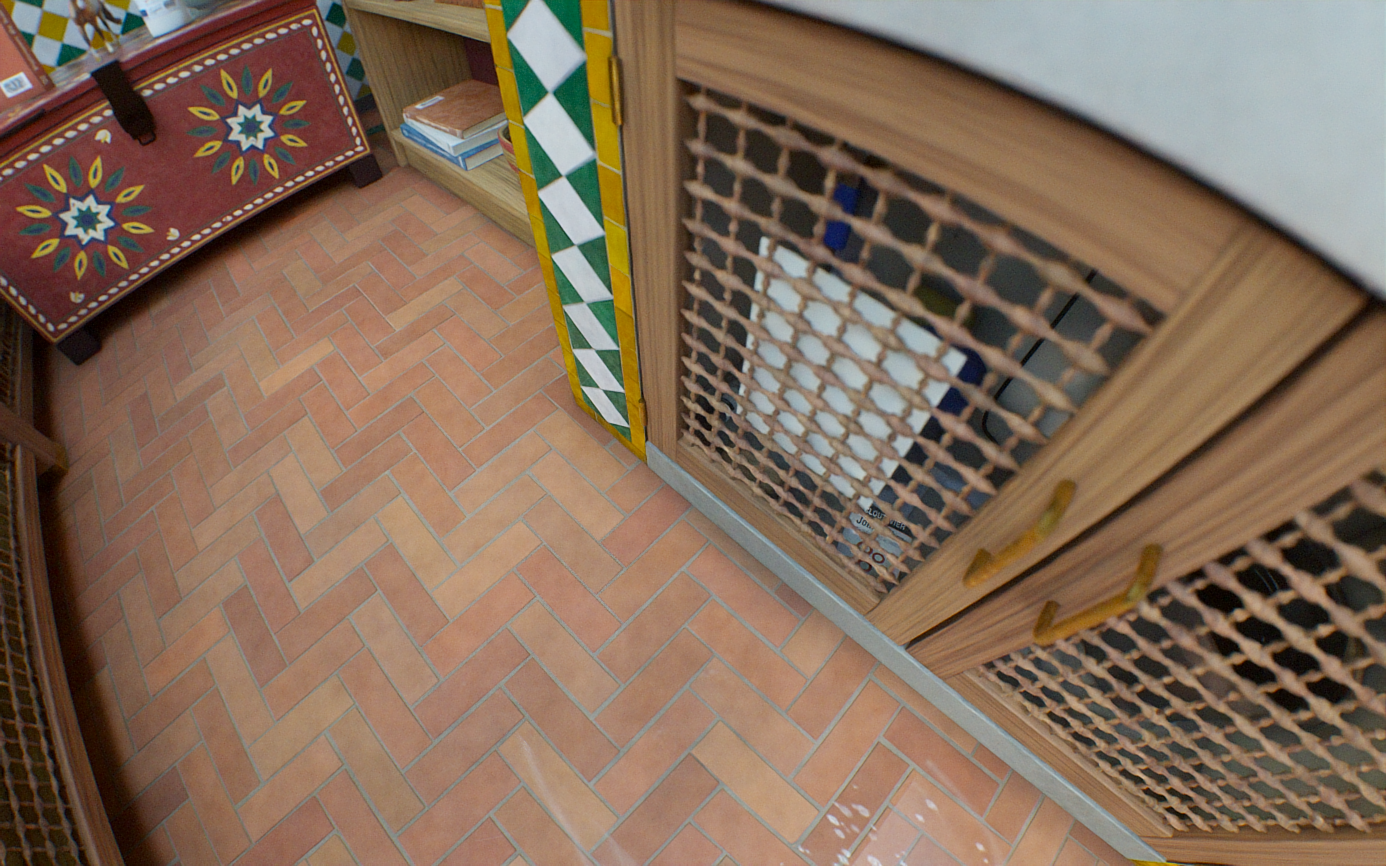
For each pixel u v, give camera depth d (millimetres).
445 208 1081
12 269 647
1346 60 82
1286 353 146
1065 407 243
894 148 222
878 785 506
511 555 651
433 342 854
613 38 297
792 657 586
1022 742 461
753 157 476
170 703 513
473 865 454
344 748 509
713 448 568
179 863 413
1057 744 421
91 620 557
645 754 526
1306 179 106
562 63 333
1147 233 165
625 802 498
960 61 165
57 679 434
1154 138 134
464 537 663
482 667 572
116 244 786
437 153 1027
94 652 534
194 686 529
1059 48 138
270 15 770
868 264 742
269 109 880
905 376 327
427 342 854
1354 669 309
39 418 757
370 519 673
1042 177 183
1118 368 212
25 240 645
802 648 592
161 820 435
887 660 564
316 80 915
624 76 305
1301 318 136
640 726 543
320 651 569
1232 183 123
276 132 919
